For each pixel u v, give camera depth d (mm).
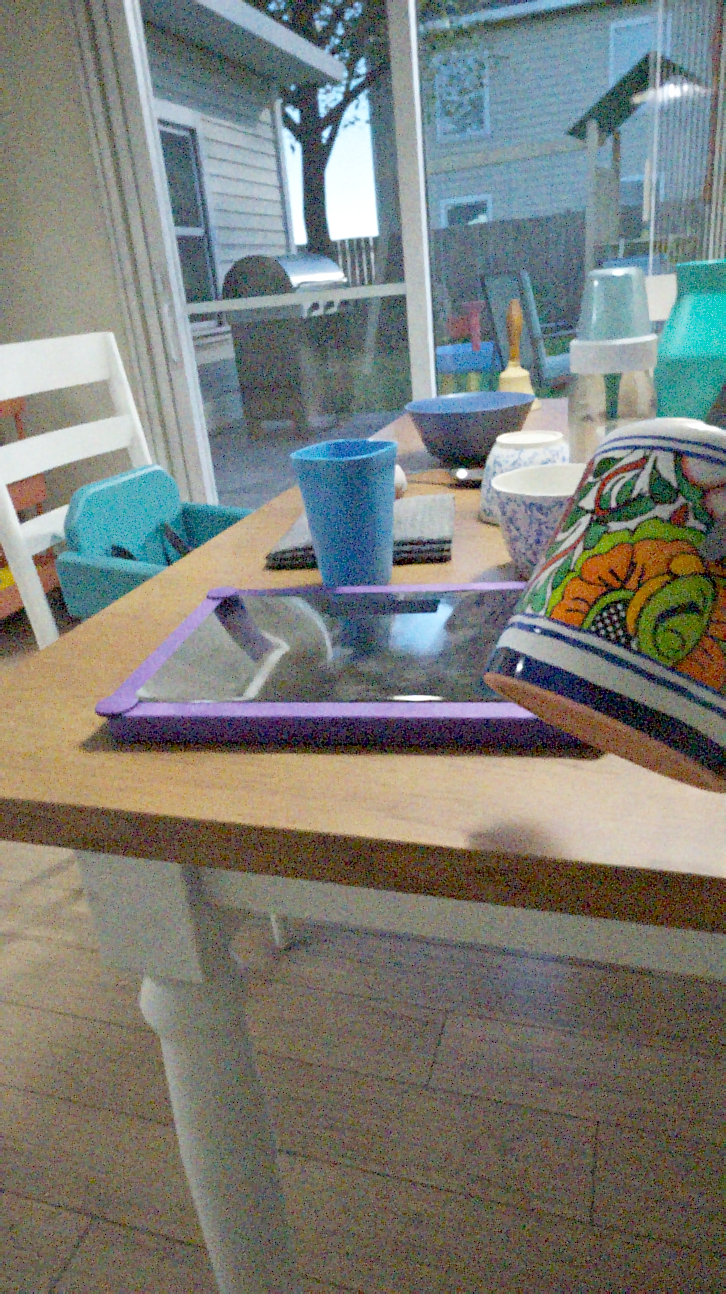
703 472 245
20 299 2830
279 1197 631
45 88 2528
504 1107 1064
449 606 520
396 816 350
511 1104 1069
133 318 2729
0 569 3002
